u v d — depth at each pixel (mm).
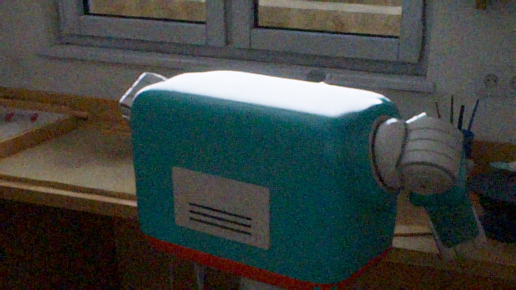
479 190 1645
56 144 2204
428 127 1109
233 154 1134
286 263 1163
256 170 1123
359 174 1104
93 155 2116
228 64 2302
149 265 2732
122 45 2492
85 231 2557
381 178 1134
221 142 1138
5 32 2532
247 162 1126
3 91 2609
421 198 1183
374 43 2192
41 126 2259
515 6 1974
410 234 1680
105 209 1842
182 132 1170
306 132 1061
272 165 1104
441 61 2099
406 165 1109
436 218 1248
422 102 2168
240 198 1157
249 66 2281
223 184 1164
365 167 1108
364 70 2261
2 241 2179
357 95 1185
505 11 1988
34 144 2237
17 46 2541
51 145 2193
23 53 2546
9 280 2237
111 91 2497
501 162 2104
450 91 2128
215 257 1234
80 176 1952
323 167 1069
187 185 1204
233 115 1117
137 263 2747
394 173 1121
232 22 2307
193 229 1238
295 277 1167
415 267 1684
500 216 1729
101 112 2514
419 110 2182
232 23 2309
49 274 2413
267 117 1090
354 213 1131
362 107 1127
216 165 1160
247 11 2276
